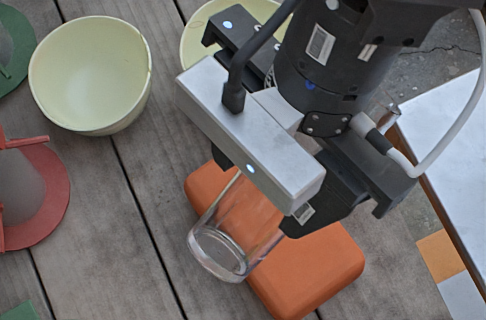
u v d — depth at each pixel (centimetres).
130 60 87.6
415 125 87.8
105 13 91.3
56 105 85.9
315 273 78.9
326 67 43.5
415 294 83.3
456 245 87.7
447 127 87.7
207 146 87.4
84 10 91.5
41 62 84.0
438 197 85.9
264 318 83.0
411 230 172.1
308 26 42.7
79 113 87.2
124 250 84.8
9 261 84.7
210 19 49.8
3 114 88.6
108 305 83.5
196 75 45.3
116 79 88.3
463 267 154.8
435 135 87.5
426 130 87.7
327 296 80.1
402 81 180.1
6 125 88.3
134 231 85.3
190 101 45.4
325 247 79.4
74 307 83.5
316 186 45.3
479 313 142.4
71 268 84.4
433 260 155.1
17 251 84.9
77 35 85.5
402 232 84.9
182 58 82.5
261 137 44.6
